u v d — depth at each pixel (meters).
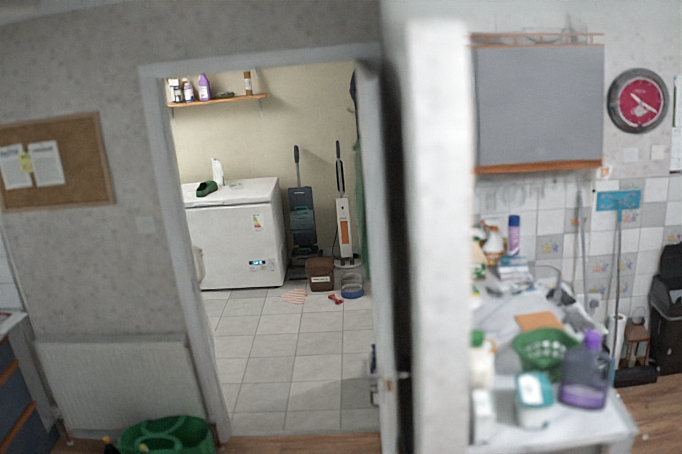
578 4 0.193
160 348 2.722
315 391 3.455
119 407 2.863
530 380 1.784
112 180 2.531
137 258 2.664
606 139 2.937
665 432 2.705
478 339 1.769
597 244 3.144
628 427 1.709
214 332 4.227
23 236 2.640
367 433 3.043
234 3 2.254
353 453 2.895
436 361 1.506
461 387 1.536
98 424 2.917
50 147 2.464
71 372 2.794
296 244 5.182
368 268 2.814
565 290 2.653
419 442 1.759
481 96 2.554
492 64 2.501
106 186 2.527
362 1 2.244
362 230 2.769
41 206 2.566
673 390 3.030
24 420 2.641
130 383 2.806
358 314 4.342
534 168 2.652
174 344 2.711
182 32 2.298
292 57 2.318
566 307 2.489
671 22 0.131
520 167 2.677
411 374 2.027
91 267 2.688
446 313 1.454
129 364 2.759
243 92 4.939
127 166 2.507
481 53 2.486
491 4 0.322
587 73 2.498
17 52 2.325
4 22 2.182
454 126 1.287
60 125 2.429
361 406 3.279
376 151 1.595
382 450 2.899
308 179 5.203
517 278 2.737
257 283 4.838
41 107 2.415
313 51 2.304
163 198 2.539
